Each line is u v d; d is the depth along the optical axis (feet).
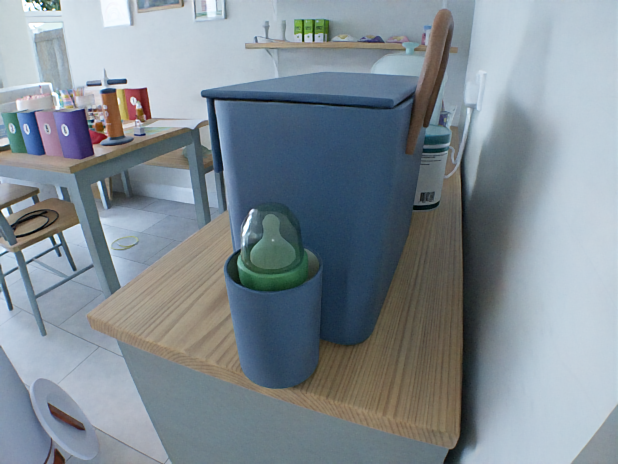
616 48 0.476
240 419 1.371
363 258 1.042
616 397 0.357
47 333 4.808
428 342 1.254
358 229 0.990
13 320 4.992
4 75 9.761
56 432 2.751
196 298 1.463
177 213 8.579
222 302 1.444
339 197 0.960
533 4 1.091
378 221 0.993
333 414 1.063
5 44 9.699
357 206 0.956
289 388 1.082
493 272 1.237
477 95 2.564
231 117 0.966
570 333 0.526
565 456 0.436
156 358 1.379
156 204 9.070
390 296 1.492
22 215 4.985
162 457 3.344
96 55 8.083
